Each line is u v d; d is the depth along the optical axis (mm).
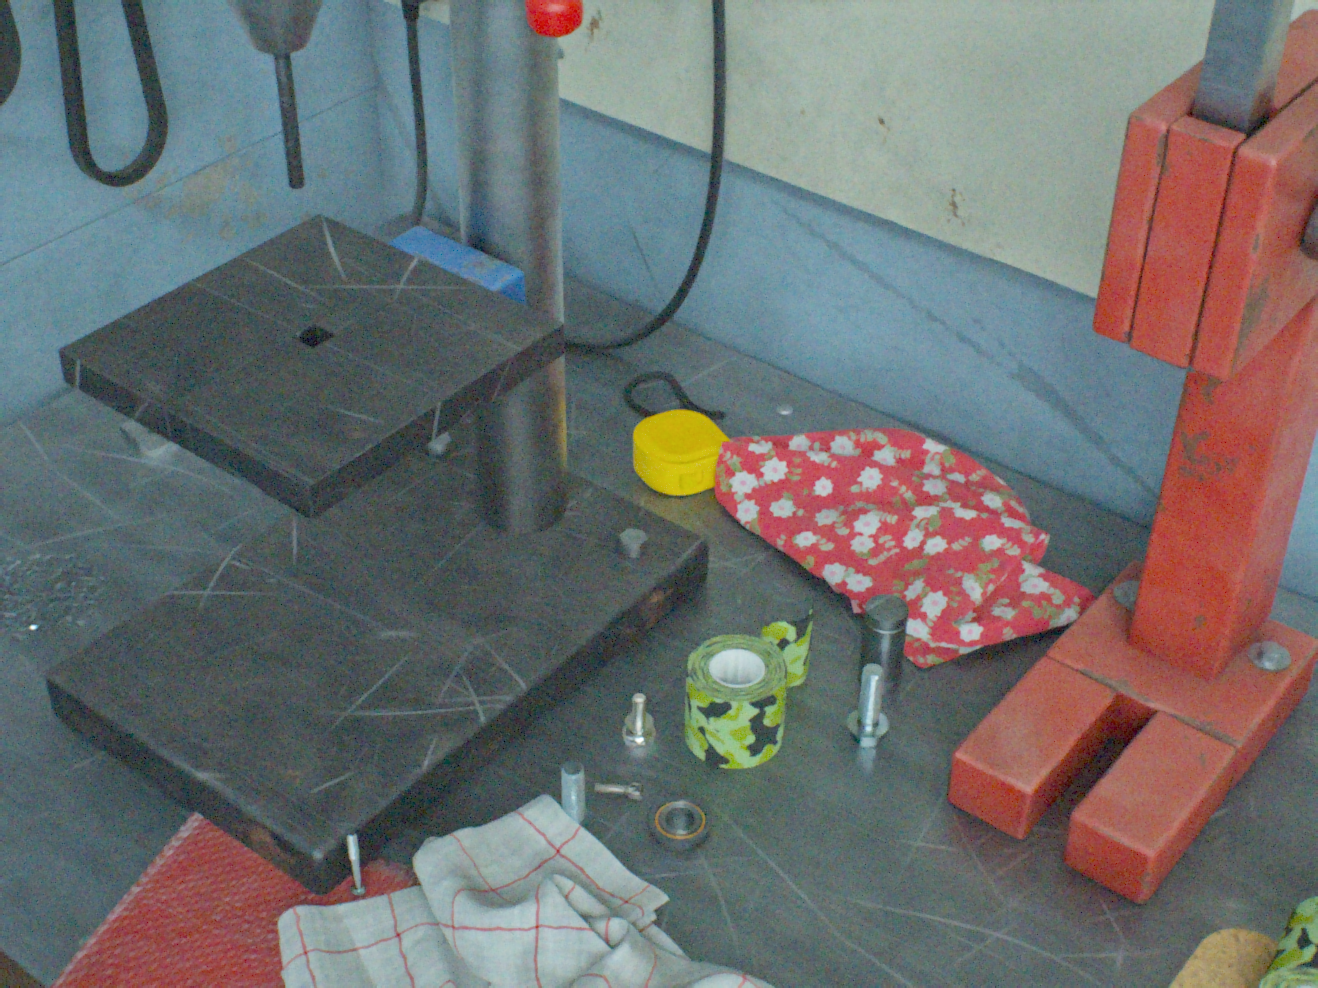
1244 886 1014
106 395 965
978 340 1280
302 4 862
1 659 1137
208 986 950
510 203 1044
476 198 1048
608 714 1108
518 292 1045
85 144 1260
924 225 1223
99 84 1323
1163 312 848
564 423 1162
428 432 945
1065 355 1241
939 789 1066
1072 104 1114
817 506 1238
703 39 1264
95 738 1075
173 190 1413
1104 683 1080
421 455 1244
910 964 970
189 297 1015
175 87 1377
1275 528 1047
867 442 1302
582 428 1330
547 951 937
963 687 1131
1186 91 828
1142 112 812
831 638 1163
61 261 1356
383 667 1085
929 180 1204
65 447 1304
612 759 1080
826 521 1224
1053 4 1091
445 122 1507
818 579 1206
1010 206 1175
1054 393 1261
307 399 942
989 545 1188
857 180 1240
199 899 993
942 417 1332
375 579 1146
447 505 1203
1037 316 1240
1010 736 1042
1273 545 1059
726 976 920
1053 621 1162
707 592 1195
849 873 1017
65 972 956
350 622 1115
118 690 1068
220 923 981
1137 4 1059
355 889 994
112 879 1006
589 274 1487
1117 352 1215
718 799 1057
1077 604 1171
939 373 1314
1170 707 1062
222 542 1227
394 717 1054
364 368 964
